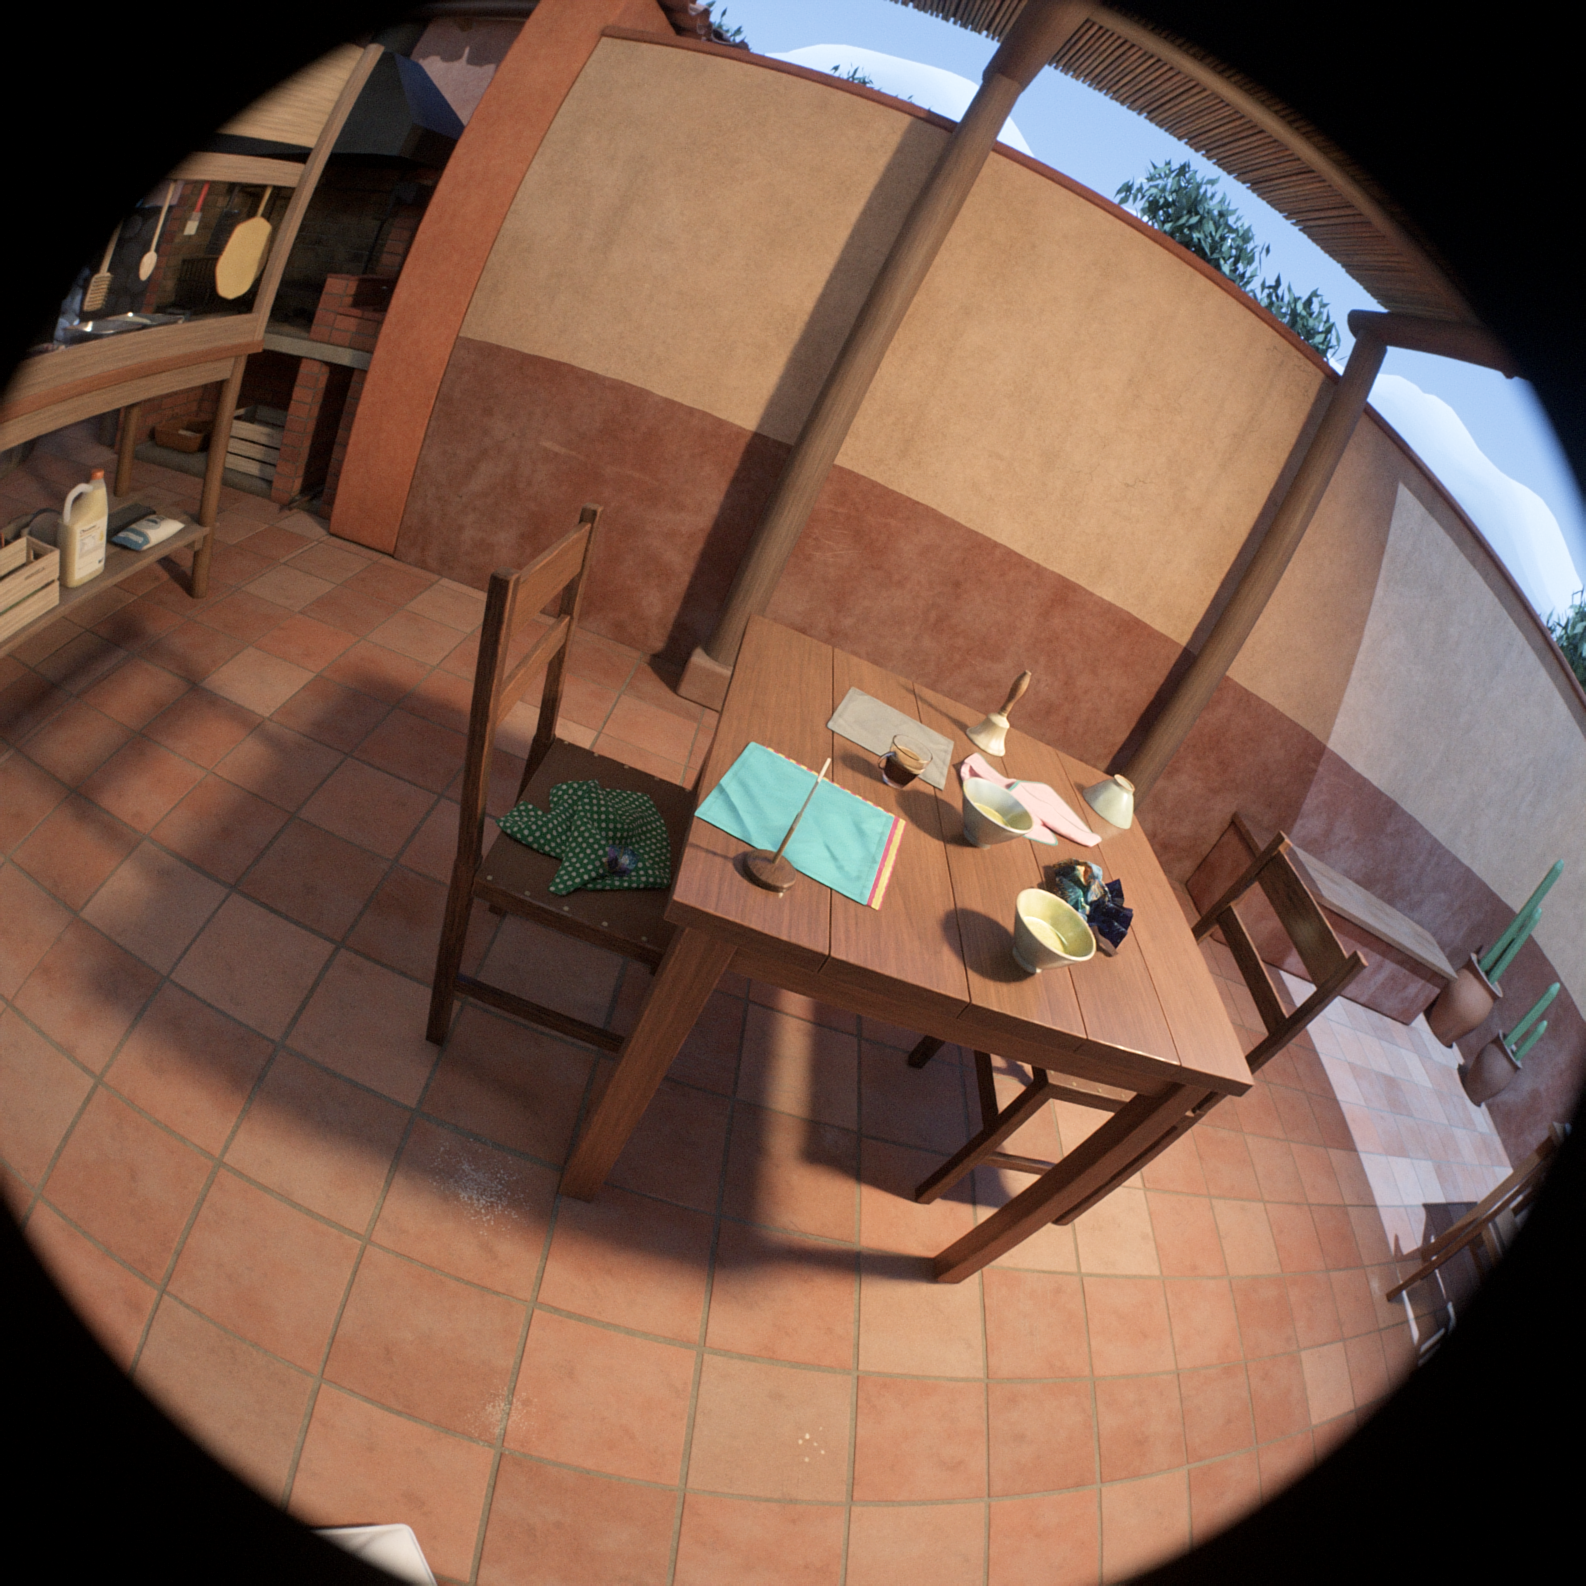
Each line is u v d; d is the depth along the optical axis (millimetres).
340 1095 1153
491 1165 1190
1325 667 2698
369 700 2044
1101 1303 1357
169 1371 586
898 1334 1187
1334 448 2053
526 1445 796
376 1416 728
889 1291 1264
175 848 1347
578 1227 1164
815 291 2203
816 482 2382
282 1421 636
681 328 2297
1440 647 2548
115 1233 707
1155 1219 1616
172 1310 674
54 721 1370
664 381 2401
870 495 2572
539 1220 1144
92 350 985
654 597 2821
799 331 2284
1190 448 2338
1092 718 2936
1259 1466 969
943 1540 812
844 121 1836
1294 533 2252
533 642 2671
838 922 863
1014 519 2568
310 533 2684
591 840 1209
